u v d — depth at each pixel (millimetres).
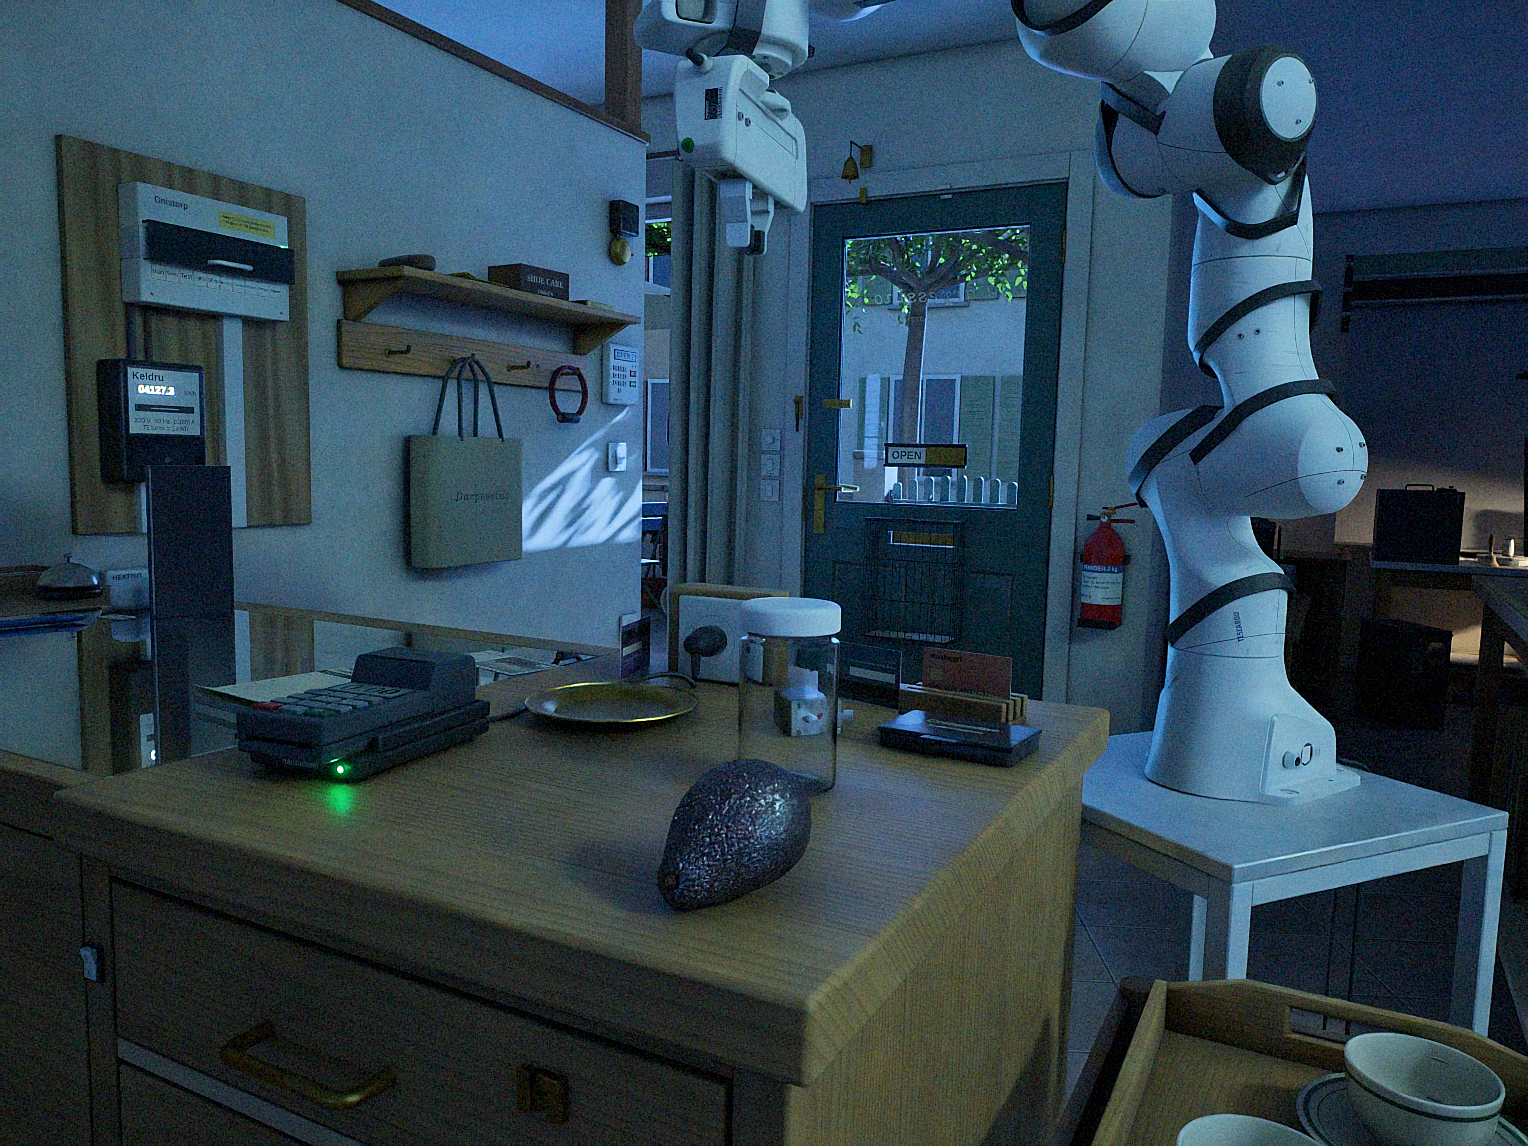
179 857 657
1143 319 3645
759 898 569
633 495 3343
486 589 2797
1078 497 3792
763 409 4340
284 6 2168
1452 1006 1094
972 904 729
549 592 3021
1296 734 1105
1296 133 964
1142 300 3642
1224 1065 829
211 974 681
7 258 1758
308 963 637
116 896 722
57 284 1828
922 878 602
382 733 766
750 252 870
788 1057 467
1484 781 2912
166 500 1432
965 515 3991
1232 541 1123
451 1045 587
